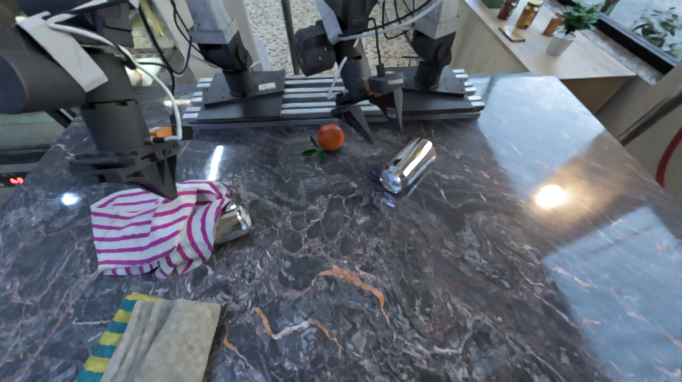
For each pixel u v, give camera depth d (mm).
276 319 390
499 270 434
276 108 611
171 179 395
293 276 427
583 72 1157
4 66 205
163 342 324
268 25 2626
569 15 1141
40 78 221
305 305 402
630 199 519
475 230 478
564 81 1139
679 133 872
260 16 2750
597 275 430
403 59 2250
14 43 211
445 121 655
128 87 302
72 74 244
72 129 632
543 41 1324
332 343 372
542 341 375
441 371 353
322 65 435
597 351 368
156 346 322
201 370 336
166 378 314
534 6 1314
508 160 579
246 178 546
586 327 385
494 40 1404
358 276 428
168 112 671
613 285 421
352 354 364
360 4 380
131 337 342
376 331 381
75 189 528
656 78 1128
